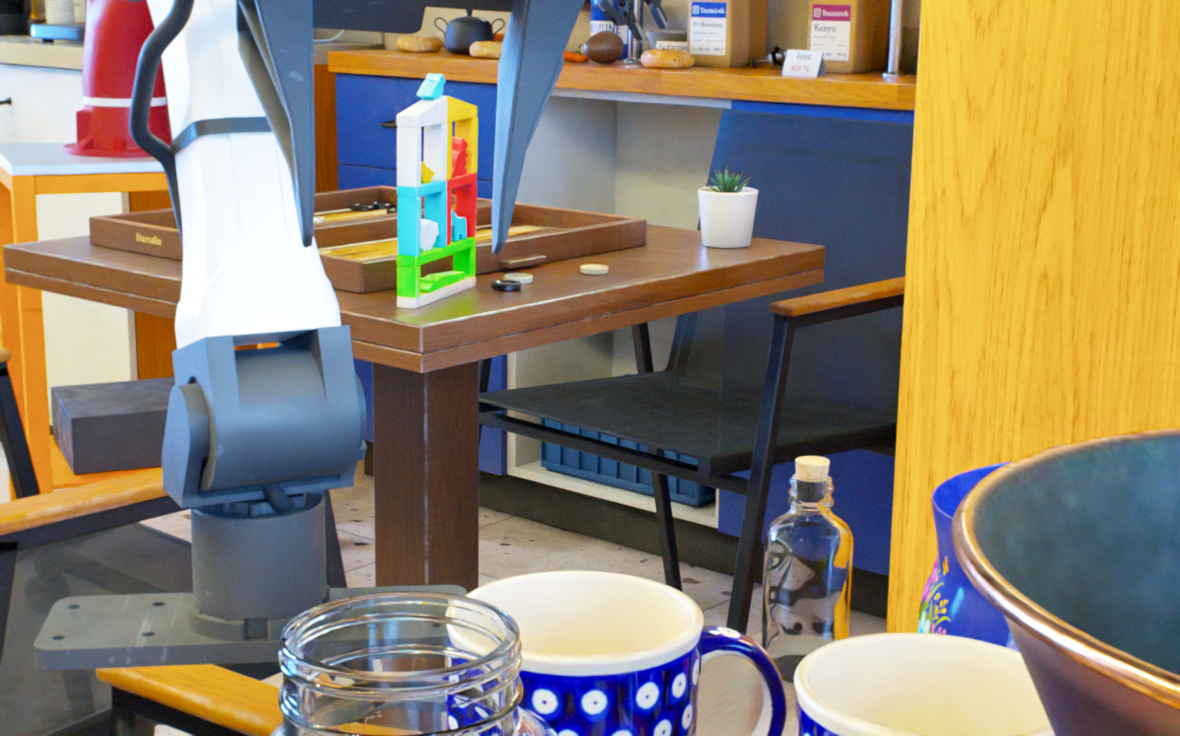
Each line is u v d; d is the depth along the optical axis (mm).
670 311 1884
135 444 3003
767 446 2240
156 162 2861
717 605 3021
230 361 768
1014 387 1307
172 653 808
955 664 591
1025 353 1296
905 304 1355
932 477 1365
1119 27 1212
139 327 3529
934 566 674
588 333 1782
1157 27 1195
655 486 2963
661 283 1863
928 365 1351
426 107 1659
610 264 1947
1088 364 1266
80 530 1387
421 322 1610
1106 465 410
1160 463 417
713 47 3102
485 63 3245
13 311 3139
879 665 593
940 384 1347
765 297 2768
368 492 3652
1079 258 1257
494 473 3433
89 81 2936
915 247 1341
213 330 770
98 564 1845
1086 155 1242
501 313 1676
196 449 776
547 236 1946
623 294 1816
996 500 374
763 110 2885
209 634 816
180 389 779
